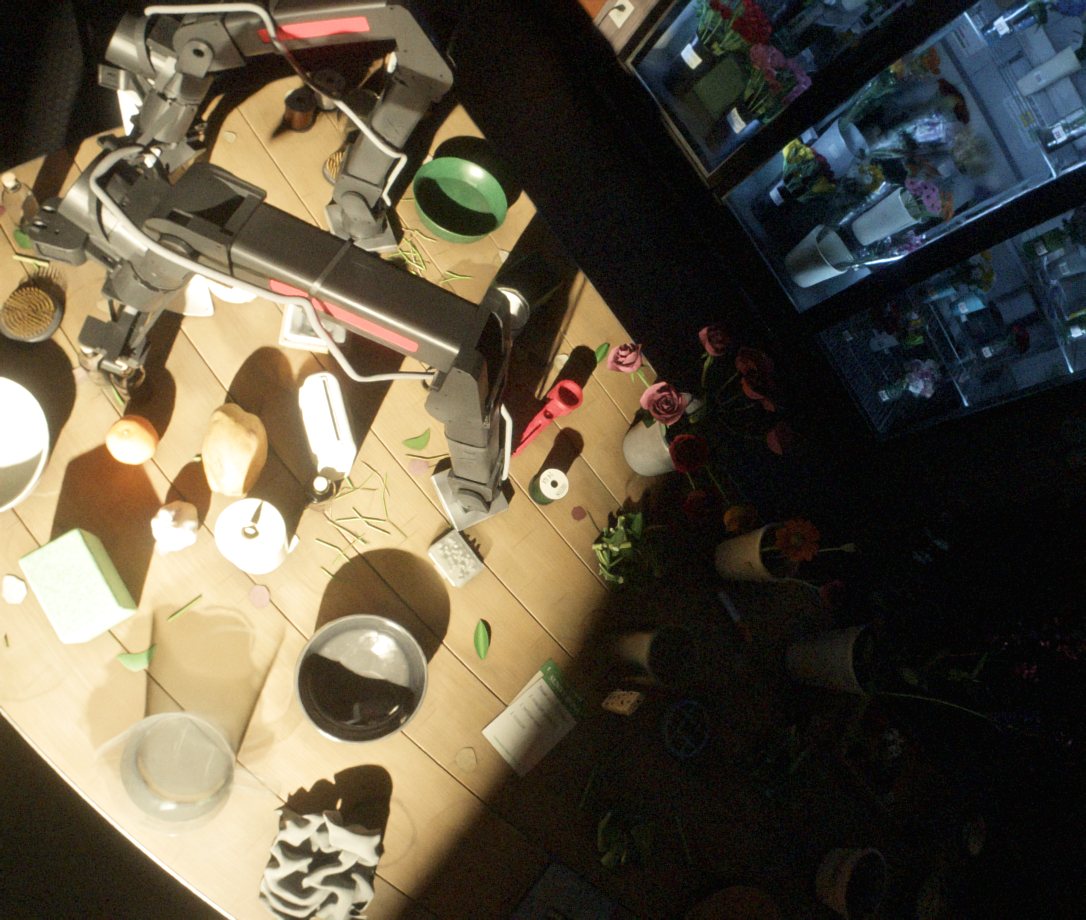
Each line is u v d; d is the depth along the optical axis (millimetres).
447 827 692
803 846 1130
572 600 902
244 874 510
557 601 883
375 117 538
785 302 2503
